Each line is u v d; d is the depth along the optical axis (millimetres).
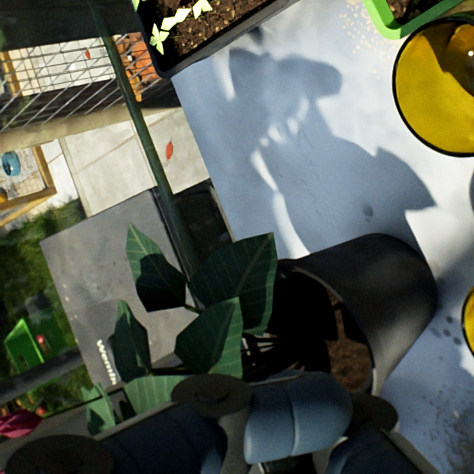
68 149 2579
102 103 1407
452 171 435
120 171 2319
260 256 355
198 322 331
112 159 2344
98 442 100
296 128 531
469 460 460
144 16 576
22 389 2219
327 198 520
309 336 412
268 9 462
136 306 931
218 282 359
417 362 481
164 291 399
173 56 570
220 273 359
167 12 564
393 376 501
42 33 724
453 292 449
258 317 337
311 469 128
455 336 453
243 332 366
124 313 373
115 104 1424
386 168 474
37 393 3382
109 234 948
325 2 488
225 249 362
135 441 102
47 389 3242
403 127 457
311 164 526
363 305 390
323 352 417
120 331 373
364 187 491
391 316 402
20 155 2685
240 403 115
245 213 594
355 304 382
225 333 321
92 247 994
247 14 497
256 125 564
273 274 342
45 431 456
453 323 453
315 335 416
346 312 398
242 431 114
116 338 374
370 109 475
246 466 115
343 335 402
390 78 458
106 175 2395
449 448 471
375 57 464
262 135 561
